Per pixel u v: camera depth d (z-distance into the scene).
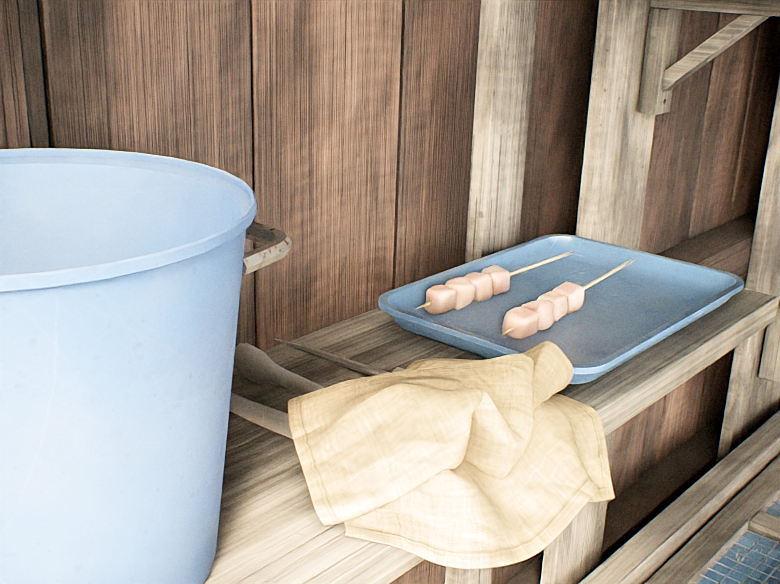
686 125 1.321
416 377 0.559
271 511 0.498
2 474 0.340
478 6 0.913
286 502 0.507
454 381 0.548
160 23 0.657
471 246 0.883
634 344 0.669
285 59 0.750
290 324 0.827
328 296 0.855
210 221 0.457
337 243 0.847
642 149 1.065
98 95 0.635
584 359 0.684
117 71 0.641
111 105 0.644
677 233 1.386
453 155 0.941
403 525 0.486
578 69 1.076
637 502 1.433
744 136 1.485
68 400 0.338
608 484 0.603
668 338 0.735
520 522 0.522
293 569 0.454
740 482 1.426
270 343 0.815
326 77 0.788
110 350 0.339
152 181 0.477
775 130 1.389
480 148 0.851
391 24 0.831
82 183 0.486
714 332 0.749
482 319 0.749
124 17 0.636
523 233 1.073
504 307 0.775
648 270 0.860
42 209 0.488
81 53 0.619
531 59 0.861
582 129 1.114
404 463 0.487
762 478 1.458
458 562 0.482
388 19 0.826
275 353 0.685
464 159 0.956
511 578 1.253
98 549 0.370
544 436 0.548
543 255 0.894
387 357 0.685
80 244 0.494
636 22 0.986
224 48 0.703
